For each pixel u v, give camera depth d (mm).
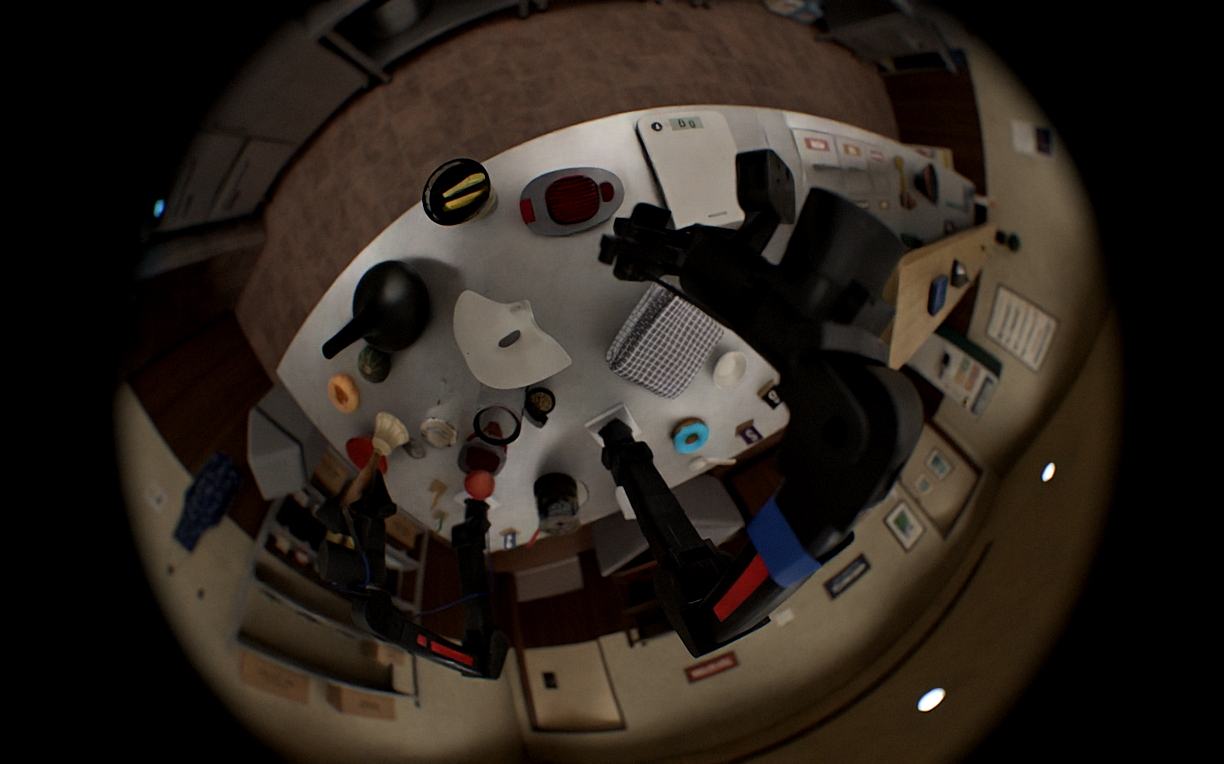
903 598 901
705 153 309
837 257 86
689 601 216
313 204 465
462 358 425
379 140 474
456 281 354
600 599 2143
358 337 220
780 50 440
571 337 461
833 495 92
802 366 106
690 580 228
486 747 573
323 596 586
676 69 614
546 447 580
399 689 556
